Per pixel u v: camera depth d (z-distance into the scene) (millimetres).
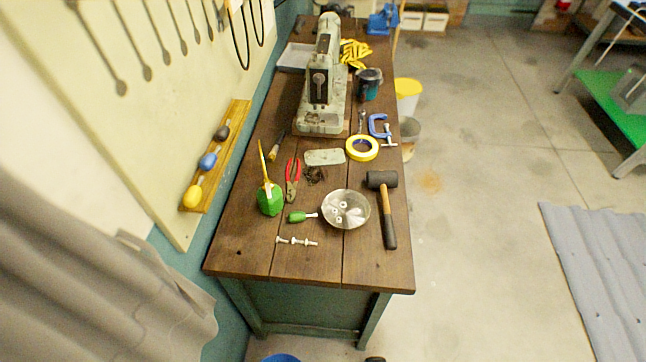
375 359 1376
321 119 1127
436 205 2062
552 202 2091
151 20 554
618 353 1484
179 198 701
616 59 3413
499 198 2107
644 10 2085
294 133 1186
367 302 1086
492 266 1779
